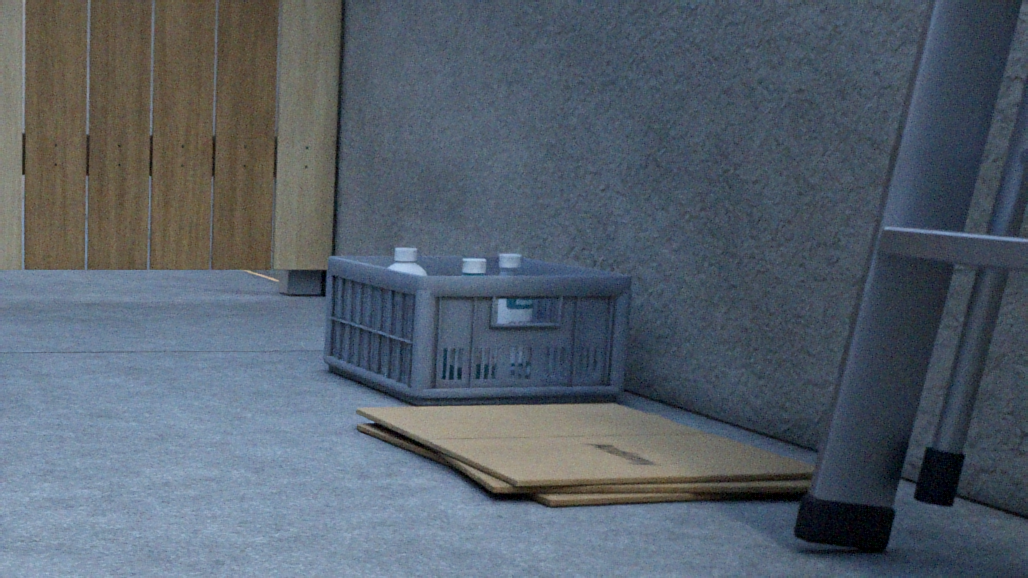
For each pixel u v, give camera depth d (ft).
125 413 7.648
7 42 12.487
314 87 12.875
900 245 4.868
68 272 15.373
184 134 12.810
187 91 12.746
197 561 5.009
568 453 6.315
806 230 6.966
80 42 12.561
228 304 12.643
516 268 9.085
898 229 4.886
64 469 6.357
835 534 5.160
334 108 12.930
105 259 12.923
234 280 14.738
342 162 12.944
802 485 5.929
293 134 12.927
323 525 5.492
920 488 5.104
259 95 12.829
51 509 5.678
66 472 6.301
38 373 8.887
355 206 12.663
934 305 5.038
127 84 12.673
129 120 12.730
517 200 9.783
